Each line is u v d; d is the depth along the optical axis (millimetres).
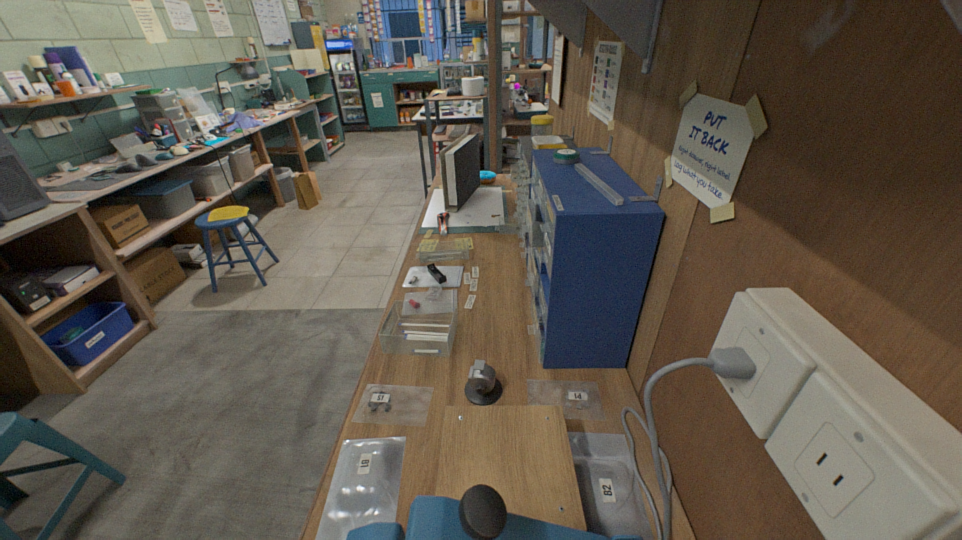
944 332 204
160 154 2273
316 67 4856
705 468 439
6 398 1713
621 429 583
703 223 435
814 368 243
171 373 1804
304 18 5106
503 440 508
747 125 356
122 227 2042
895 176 228
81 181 1977
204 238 2241
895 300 229
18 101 1835
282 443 1466
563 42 1148
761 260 342
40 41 2113
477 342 760
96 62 2412
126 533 1214
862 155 248
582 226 531
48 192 1851
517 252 1064
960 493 172
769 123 329
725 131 389
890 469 192
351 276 2482
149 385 1745
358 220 3246
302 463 1393
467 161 1334
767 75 331
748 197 358
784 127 313
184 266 2663
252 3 4002
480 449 498
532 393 647
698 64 439
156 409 1628
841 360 241
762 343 281
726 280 394
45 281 1709
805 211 293
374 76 5775
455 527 316
